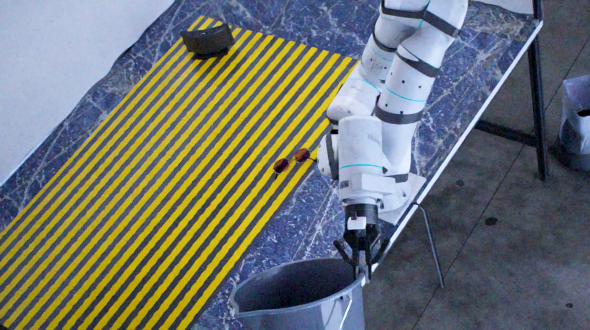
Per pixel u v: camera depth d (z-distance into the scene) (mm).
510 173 3727
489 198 3677
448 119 2910
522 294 3389
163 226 2916
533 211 3593
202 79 3284
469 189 3726
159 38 3477
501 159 3779
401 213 2722
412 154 2859
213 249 2815
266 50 3298
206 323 2661
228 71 3278
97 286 2833
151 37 3491
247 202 2896
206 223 2883
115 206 3015
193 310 2698
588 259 3412
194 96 3241
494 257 3510
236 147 3048
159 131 3177
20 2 3030
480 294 3429
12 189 3174
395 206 2729
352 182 2146
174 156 3089
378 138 2191
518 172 3720
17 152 3228
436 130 2895
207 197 2946
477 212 3650
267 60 3265
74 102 3349
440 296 3463
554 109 3871
